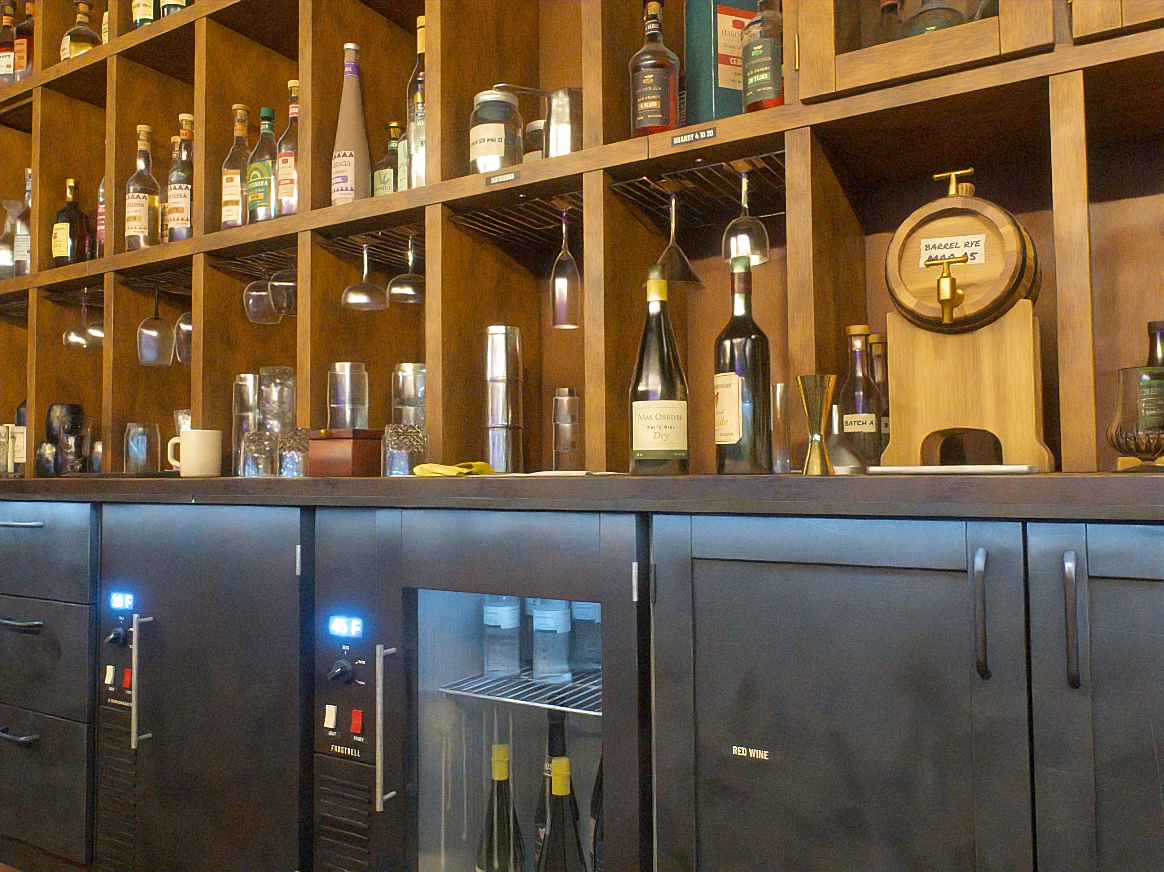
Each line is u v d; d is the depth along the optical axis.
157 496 1.634
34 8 2.489
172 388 2.265
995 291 1.012
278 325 2.137
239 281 2.044
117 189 2.154
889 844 0.994
